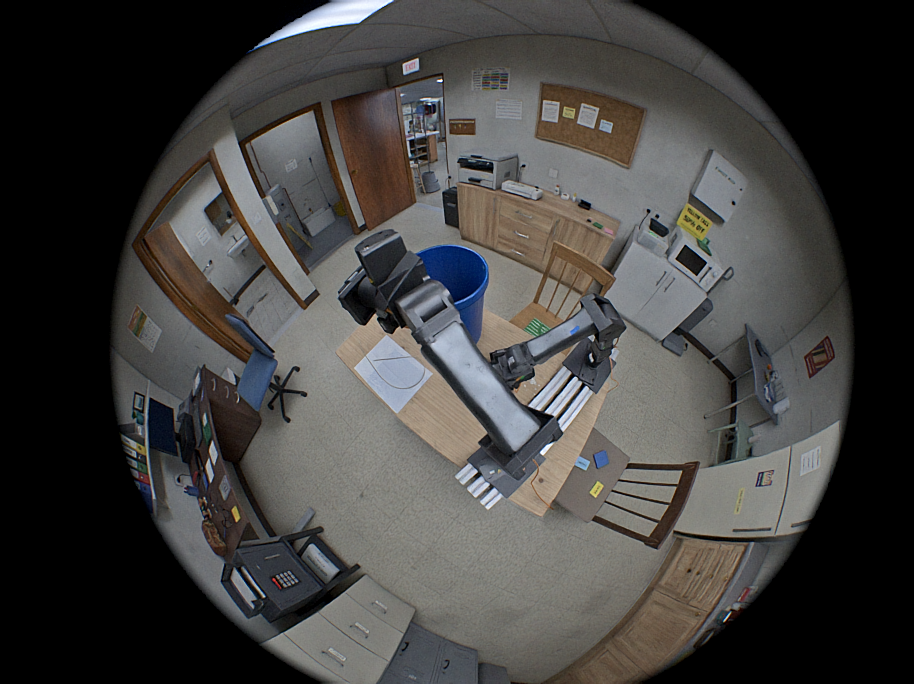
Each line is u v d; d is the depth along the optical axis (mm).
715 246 987
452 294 911
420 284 280
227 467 810
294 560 466
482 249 2347
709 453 1162
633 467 829
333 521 991
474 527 1081
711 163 504
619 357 1697
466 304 588
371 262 230
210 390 735
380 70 915
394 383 805
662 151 792
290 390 1377
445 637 517
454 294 910
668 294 1349
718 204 681
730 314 1195
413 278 267
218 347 1021
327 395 1485
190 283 636
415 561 920
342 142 1399
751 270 776
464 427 733
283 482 1058
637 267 1407
